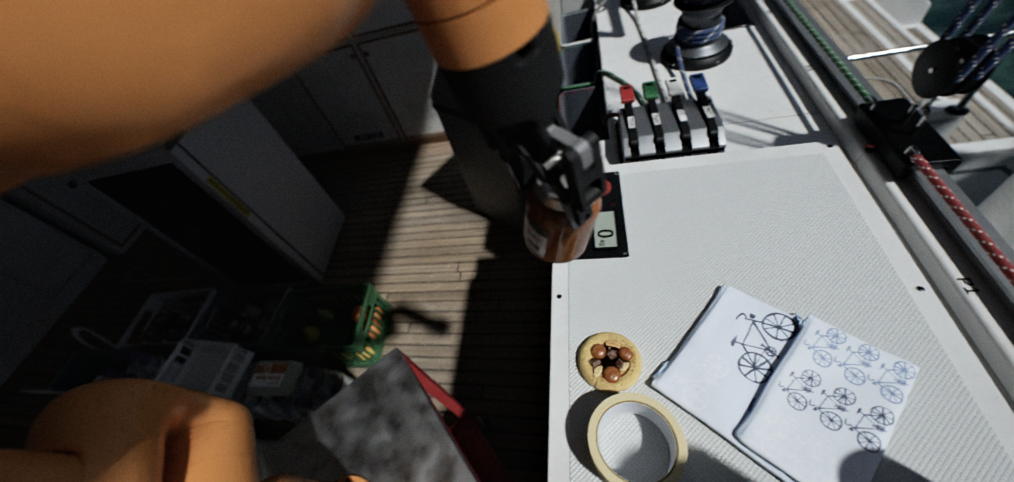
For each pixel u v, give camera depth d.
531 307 1.522
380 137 2.371
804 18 0.770
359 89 2.113
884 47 1.890
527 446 1.225
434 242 1.875
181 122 0.122
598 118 1.080
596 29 1.184
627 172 0.691
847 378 0.410
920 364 0.412
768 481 0.386
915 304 0.447
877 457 0.363
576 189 0.259
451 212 1.973
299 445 0.697
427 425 0.659
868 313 0.454
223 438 0.418
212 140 1.395
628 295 0.546
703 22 0.834
